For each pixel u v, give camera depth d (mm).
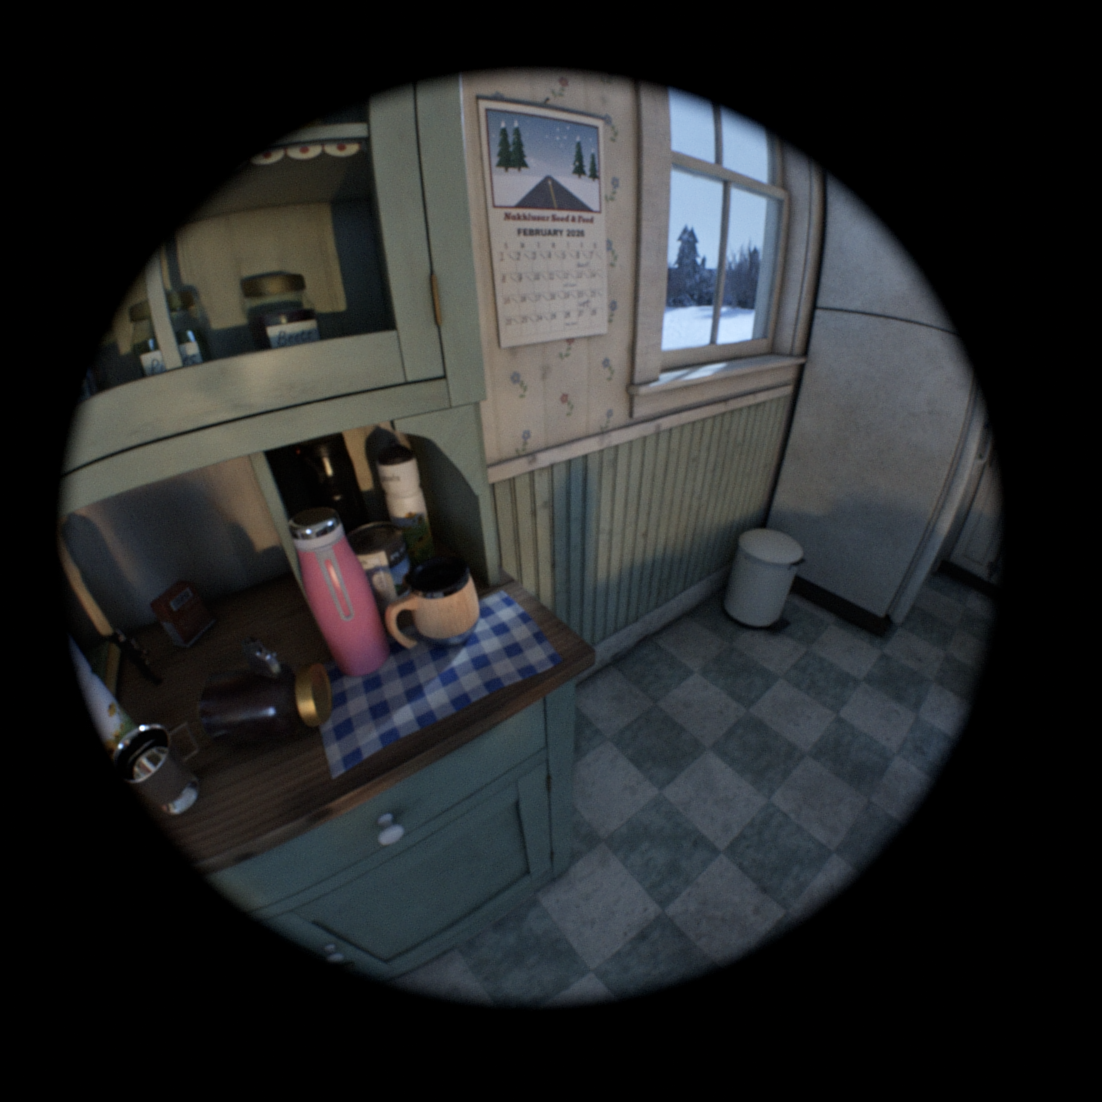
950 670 1396
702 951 796
